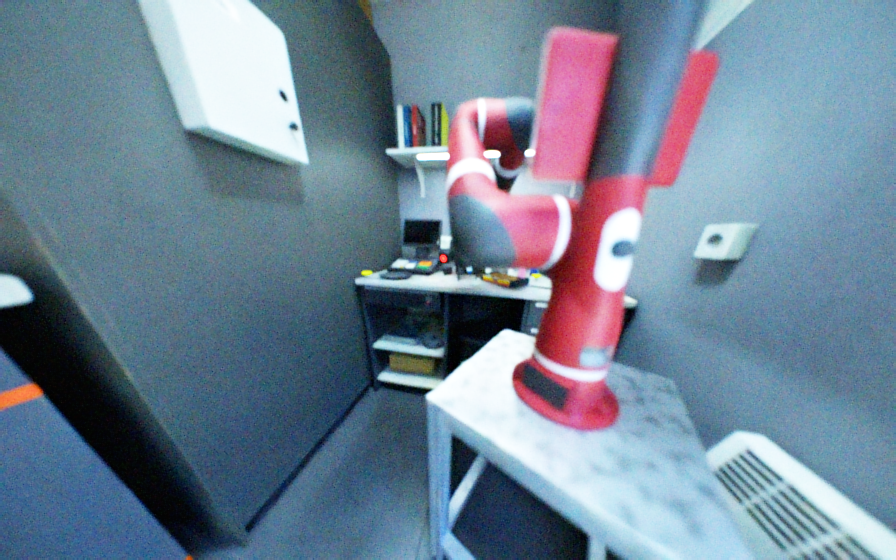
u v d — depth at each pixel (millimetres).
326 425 932
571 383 349
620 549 240
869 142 328
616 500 251
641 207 279
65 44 314
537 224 324
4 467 309
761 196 457
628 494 258
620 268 296
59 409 540
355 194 972
